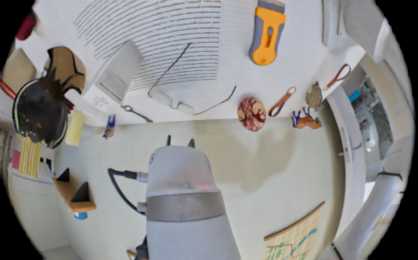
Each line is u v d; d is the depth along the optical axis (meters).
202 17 0.085
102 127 0.392
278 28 0.076
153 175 0.080
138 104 0.255
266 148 0.342
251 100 0.220
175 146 0.107
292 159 0.316
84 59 0.077
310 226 0.150
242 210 0.260
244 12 0.073
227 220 0.060
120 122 0.350
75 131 0.188
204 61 0.156
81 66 0.084
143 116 0.311
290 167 0.305
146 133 0.375
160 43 0.115
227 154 0.341
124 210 0.243
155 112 0.304
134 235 0.194
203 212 0.054
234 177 0.310
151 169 0.086
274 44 0.102
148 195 0.064
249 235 0.211
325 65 0.102
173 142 0.361
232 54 0.142
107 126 0.244
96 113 0.258
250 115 0.214
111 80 0.076
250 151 0.341
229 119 0.391
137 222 0.228
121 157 0.335
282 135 0.358
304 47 0.093
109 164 0.319
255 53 0.123
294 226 0.179
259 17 0.070
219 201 0.069
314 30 0.052
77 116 0.201
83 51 0.062
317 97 0.159
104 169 0.307
